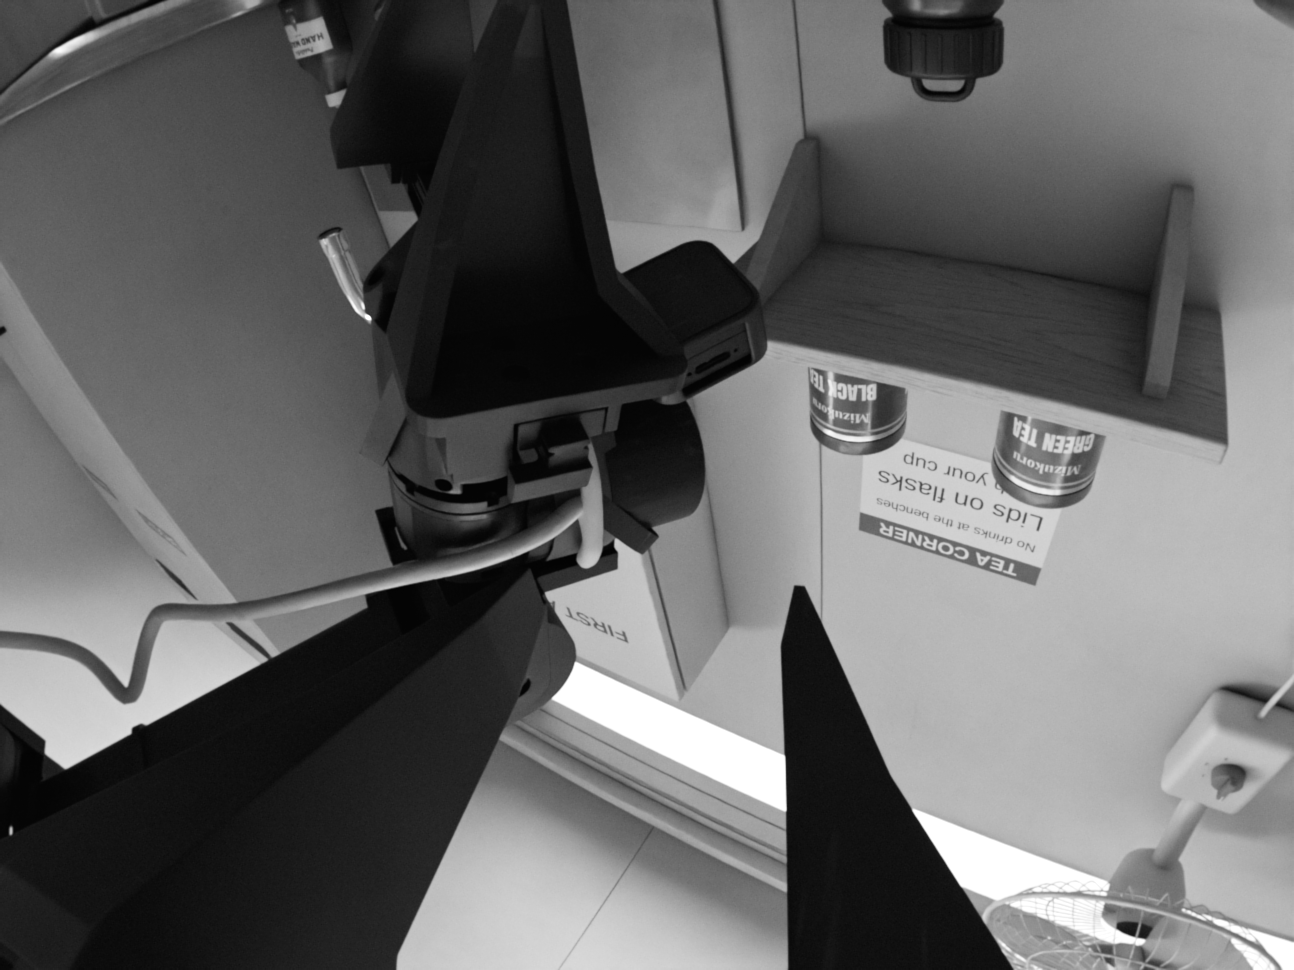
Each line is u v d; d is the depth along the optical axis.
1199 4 0.336
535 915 1.951
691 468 0.281
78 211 0.603
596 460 0.252
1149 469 0.573
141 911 0.051
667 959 1.806
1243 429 0.497
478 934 1.926
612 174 0.680
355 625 0.295
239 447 0.850
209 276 0.754
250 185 0.761
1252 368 0.464
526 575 0.110
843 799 0.061
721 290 0.241
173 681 1.584
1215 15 0.334
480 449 0.146
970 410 0.647
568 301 0.161
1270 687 0.626
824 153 0.561
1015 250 0.525
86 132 0.582
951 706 0.961
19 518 1.193
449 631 0.093
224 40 0.669
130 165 0.634
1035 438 0.480
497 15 0.114
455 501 0.235
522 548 0.248
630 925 1.893
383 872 0.082
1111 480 0.604
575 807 2.193
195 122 0.678
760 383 0.773
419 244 0.135
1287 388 0.454
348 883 0.076
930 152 0.511
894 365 0.464
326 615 1.037
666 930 1.867
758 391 0.782
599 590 0.952
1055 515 0.662
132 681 0.273
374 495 1.062
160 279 0.704
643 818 2.029
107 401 0.689
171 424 0.763
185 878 0.055
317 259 0.871
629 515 0.277
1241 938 0.555
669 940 1.845
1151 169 0.424
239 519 0.875
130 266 0.670
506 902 1.991
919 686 0.972
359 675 0.084
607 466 0.265
